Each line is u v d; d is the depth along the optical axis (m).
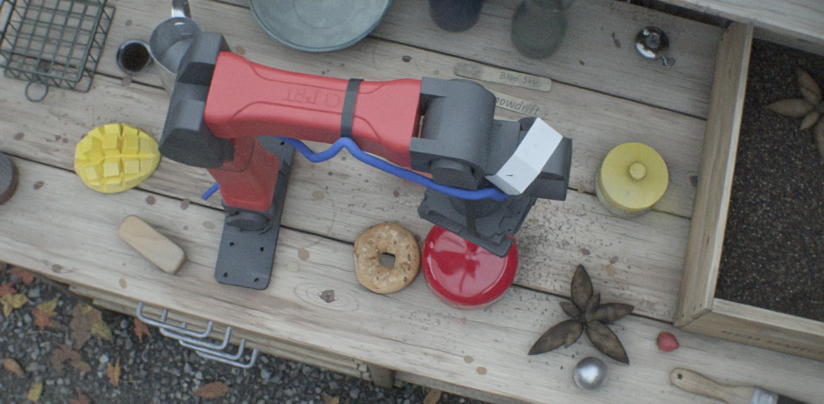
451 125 0.869
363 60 1.396
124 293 1.314
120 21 1.408
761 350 1.302
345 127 0.875
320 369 2.148
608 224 1.342
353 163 1.360
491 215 1.029
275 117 0.883
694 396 1.287
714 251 1.176
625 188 1.296
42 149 1.361
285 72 0.892
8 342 2.153
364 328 1.306
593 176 1.358
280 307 1.311
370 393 2.139
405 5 1.417
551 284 1.322
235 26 1.407
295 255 1.328
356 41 1.332
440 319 1.309
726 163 1.207
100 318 2.161
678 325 1.283
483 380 1.291
